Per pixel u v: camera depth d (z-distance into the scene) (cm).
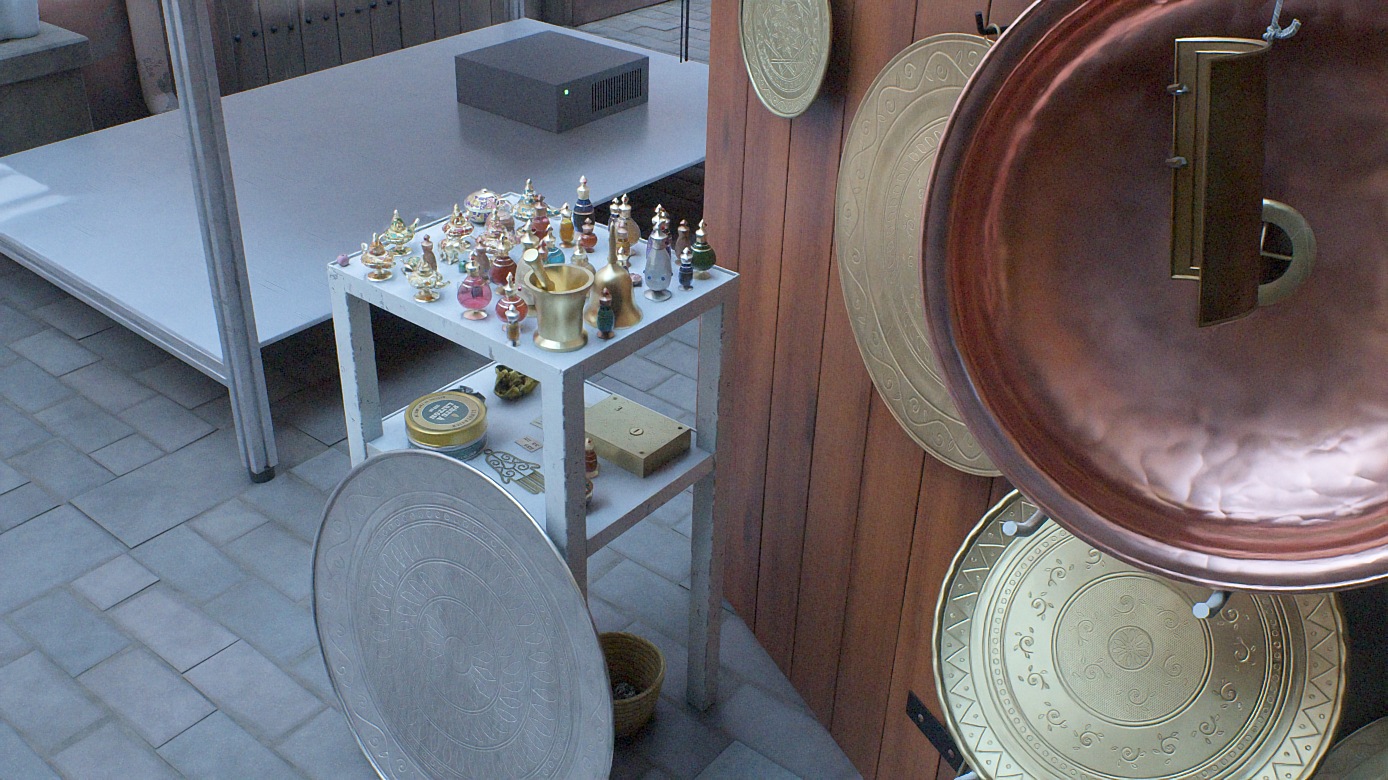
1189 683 96.3
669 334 272.3
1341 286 84.5
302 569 201.1
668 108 328.0
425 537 149.2
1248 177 70.8
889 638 150.8
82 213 260.6
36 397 242.8
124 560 201.4
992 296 90.1
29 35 302.1
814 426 157.7
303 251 247.5
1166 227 88.8
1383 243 82.9
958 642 104.7
